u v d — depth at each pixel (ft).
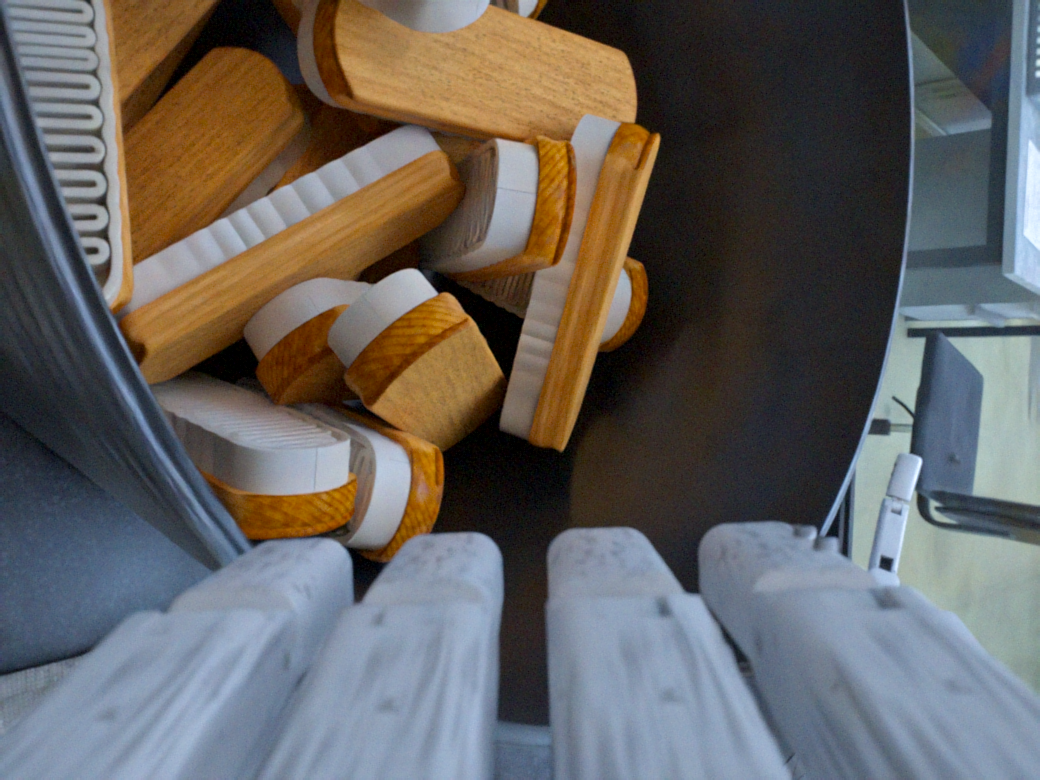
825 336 1.152
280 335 0.948
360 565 0.972
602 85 1.090
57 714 0.210
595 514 1.101
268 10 1.272
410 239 1.076
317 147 1.080
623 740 0.189
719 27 1.204
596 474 1.164
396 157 0.973
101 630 1.136
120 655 0.240
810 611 0.250
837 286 1.163
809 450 1.084
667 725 0.194
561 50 1.045
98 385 0.412
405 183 0.961
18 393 0.681
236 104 0.997
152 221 0.965
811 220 1.193
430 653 0.234
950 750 0.180
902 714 0.194
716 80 1.233
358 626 0.253
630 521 1.076
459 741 0.194
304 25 0.925
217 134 0.988
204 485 0.430
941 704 0.198
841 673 0.216
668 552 1.021
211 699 0.221
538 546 1.057
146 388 0.407
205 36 1.203
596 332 1.062
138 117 1.044
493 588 0.322
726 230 1.252
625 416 1.223
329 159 1.086
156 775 0.189
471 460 1.258
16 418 0.902
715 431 1.149
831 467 1.054
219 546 0.442
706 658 0.224
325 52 0.888
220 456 0.844
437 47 0.943
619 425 1.217
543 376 1.096
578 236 1.010
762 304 1.206
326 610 0.340
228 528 0.444
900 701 0.200
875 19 1.113
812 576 0.298
